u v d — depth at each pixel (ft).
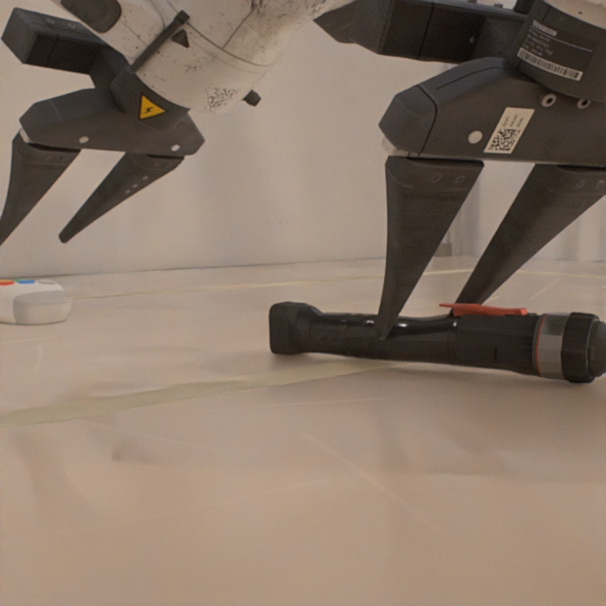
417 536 0.644
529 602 0.533
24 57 1.515
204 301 2.441
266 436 0.940
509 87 0.954
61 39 1.530
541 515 0.686
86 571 0.586
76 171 3.607
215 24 1.340
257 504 0.719
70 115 1.492
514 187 4.696
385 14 1.031
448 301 2.374
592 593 0.545
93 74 1.636
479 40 1.101
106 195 1.863
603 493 0.739
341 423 0.996
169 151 1.763
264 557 0.607
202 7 1.329
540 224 1.202
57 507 0.716
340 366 1.368
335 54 4.420
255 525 0.670
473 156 1.025
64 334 1.779
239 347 1.580
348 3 1.604
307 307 1.456
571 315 1.199
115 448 0.898
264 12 1.331
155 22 1.357
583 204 1.195
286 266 4.084
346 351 1.402
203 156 3.991
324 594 0.547
